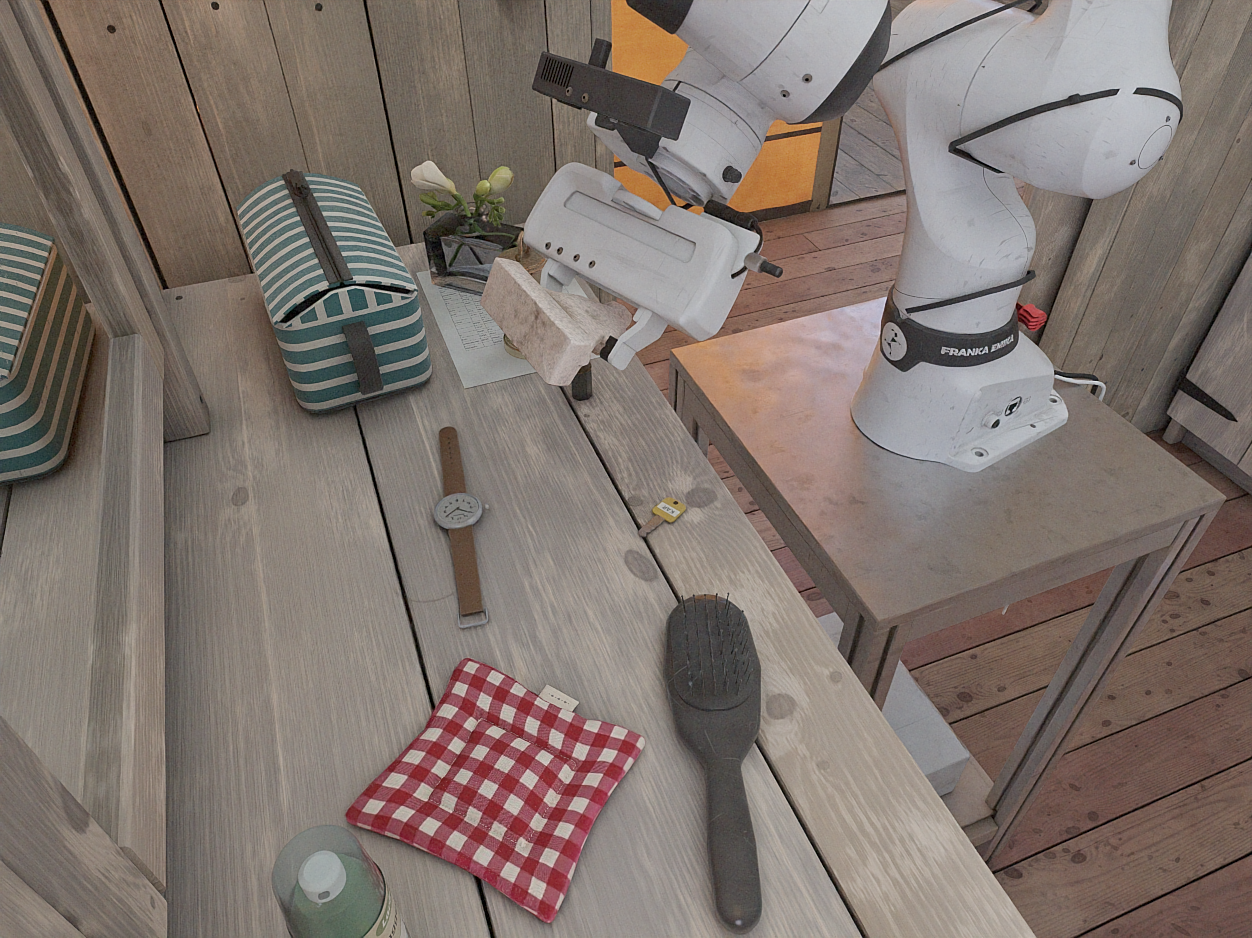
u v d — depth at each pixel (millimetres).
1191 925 1309
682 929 499
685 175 630
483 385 871
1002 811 1259
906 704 1298
